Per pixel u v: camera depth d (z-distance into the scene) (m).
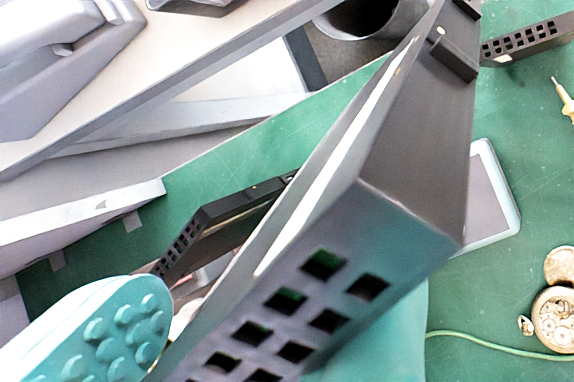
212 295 0.059
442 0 0.094
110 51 0.362
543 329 0.276
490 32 0.308
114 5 0.354
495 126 0.303
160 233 0.343
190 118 0.586
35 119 0.365
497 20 0.308
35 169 0.453
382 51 1.127
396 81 0.051
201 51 0.360
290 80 0.997
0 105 0.328
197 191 0.340
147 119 0.524
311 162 0.082
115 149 0.542
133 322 0.060
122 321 0.057
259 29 0.363
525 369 0.287
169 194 0.344
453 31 0.072
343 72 1.141
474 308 0.296
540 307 0.279
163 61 0.366
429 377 0.298
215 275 0.296
